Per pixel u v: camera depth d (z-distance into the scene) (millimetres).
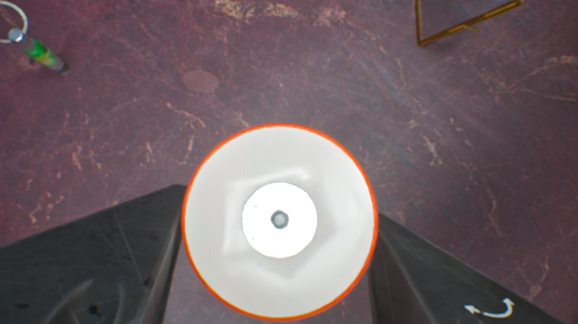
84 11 382
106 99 372
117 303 58
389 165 378
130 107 372
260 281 83
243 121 376
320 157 86
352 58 389
